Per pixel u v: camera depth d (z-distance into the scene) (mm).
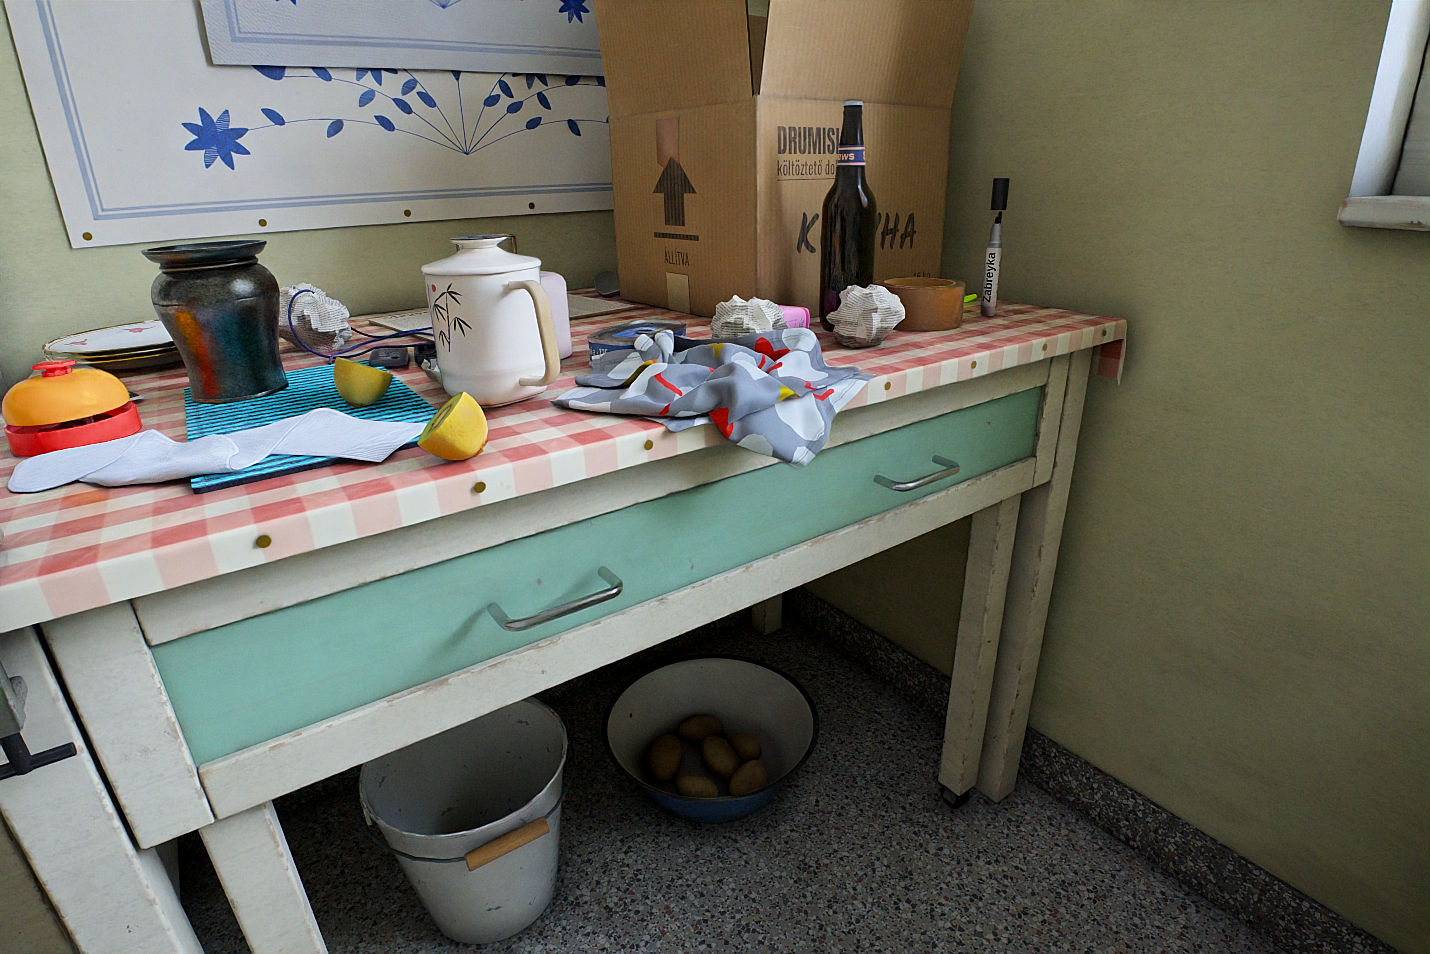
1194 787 994
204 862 1101
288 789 492
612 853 1117
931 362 706
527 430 542
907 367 690
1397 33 673
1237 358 833
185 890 1054
